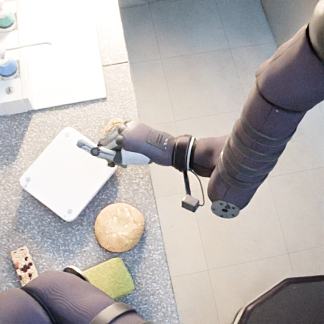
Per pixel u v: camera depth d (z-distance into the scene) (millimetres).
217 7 2266
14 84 1000
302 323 1482
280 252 1825
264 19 2241
